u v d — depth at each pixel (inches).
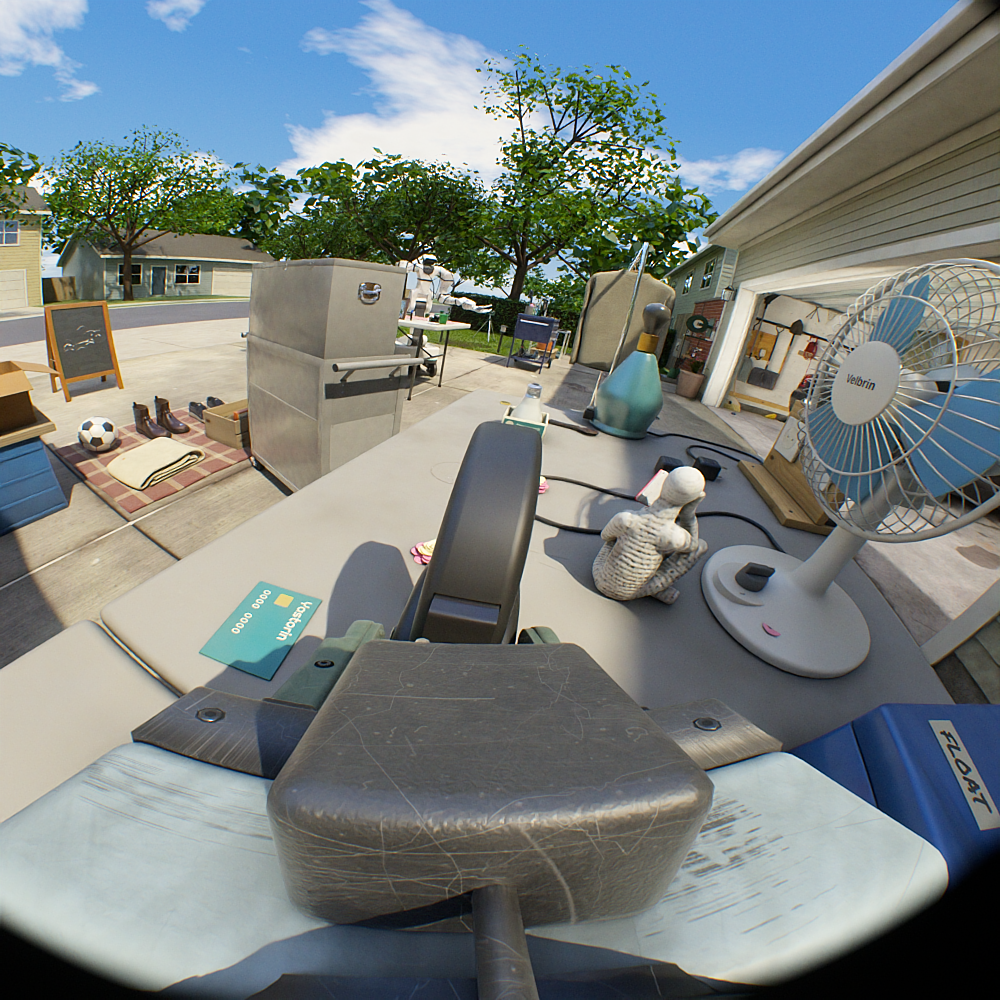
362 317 41.45
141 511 45.92
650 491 11.73
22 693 3.89
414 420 101.39
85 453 56.30
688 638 9.31
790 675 7.20
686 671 7.99
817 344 164.78
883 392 6.32
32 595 25.50
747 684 7.19
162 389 98.88
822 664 6.86
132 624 7.14
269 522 13.03
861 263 63.94
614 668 8.29
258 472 63.74
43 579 28.20
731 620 9.43
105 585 31.28
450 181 337.77
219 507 51.60
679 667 8.17
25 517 34.58
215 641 7.48
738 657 8.29
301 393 45.51
